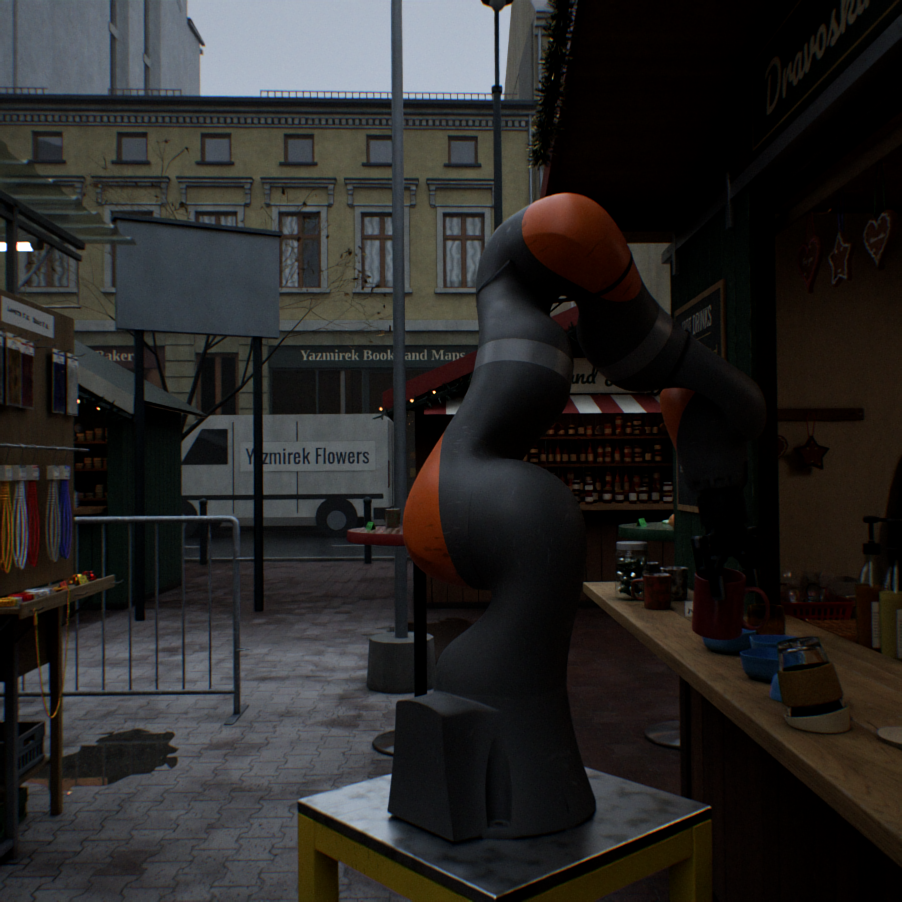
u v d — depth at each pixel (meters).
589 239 1.272
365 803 1.214
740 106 2.592
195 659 6.718
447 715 1.099
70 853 3.304
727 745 2.768
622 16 2.451
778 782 2.346
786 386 3.249
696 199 3.053
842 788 1.130
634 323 1.364
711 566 1.466
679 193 3.174
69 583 3.577
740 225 2.462
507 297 1.318
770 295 2.480
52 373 3.552
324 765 4.266
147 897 2.955
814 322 3.255
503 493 1.141
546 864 1.022
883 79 1.738
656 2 2.410
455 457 1.204
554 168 2.920
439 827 1.095
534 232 1.287
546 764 1.129
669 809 1.183
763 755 2.450
